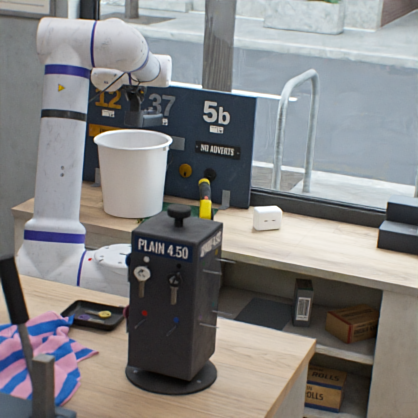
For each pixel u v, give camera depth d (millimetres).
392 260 3087
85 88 2396
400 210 3223
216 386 1672
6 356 1667
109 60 2373
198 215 3395
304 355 1805
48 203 2362
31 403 1188
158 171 3306
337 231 3329
